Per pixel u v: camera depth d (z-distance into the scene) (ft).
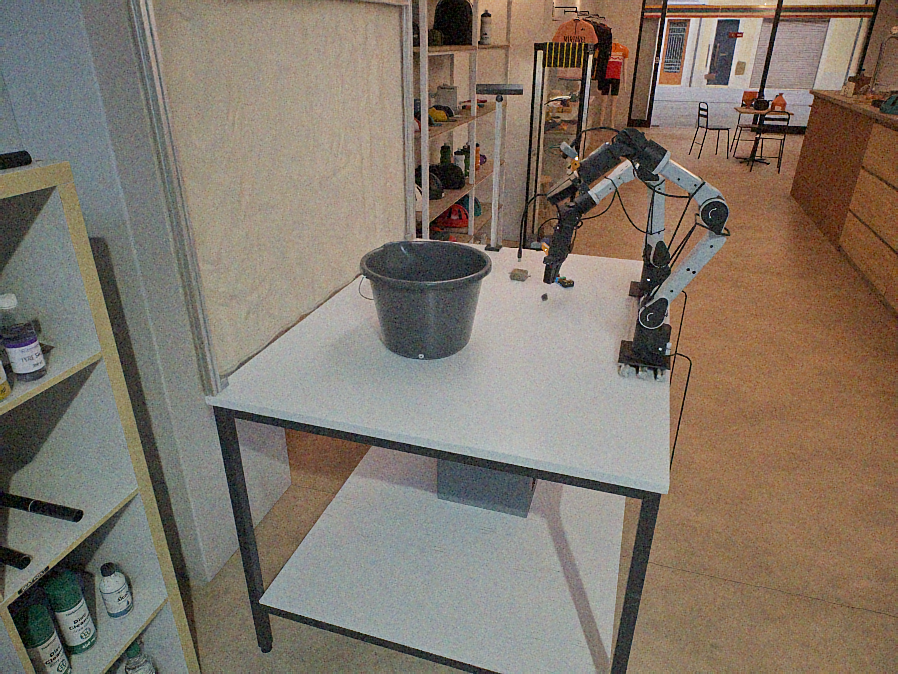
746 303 14.383
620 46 38.757
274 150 5.338
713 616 6.592
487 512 6.919
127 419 4.489
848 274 16.206
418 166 12.800
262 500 7.785
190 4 4.190
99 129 4.821
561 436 4.384
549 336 5.846
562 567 6.210
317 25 5.723
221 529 7.012
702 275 16.058
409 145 8.031
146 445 6.252
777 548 7.478
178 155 4.094
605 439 4.356
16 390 3.708
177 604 5.334
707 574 7.107
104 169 4.967
